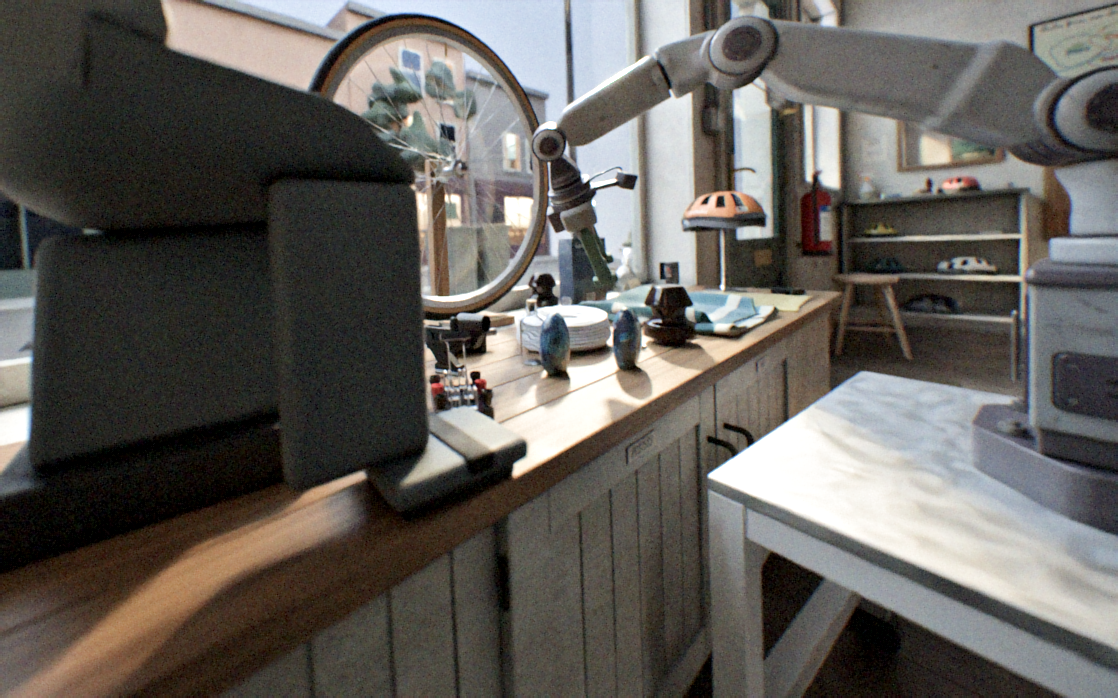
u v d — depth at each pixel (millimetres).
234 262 353
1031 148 408
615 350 625
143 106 230
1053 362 369
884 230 3174
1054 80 381
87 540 286
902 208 3284
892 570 335
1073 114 370
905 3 3231
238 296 355
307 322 285
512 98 1090
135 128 233
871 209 3419
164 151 244
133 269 315
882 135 3366
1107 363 346
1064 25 2693
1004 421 430
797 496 410
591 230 615
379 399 314
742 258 1961
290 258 279
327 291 292
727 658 445
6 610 237
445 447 343
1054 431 373
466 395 512
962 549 334
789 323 892
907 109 430
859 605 749
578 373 616
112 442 308
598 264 630
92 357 302
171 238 329
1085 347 356
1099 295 349
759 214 1266
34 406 287
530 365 666
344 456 299
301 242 283
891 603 337
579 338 712
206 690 208
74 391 297
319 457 289
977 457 439
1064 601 284
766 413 862
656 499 558
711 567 454
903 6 3240
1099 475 347
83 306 299
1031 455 388
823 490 417
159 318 324
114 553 280
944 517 371
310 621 242
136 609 234
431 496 301
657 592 559
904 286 3298
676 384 554
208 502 326
